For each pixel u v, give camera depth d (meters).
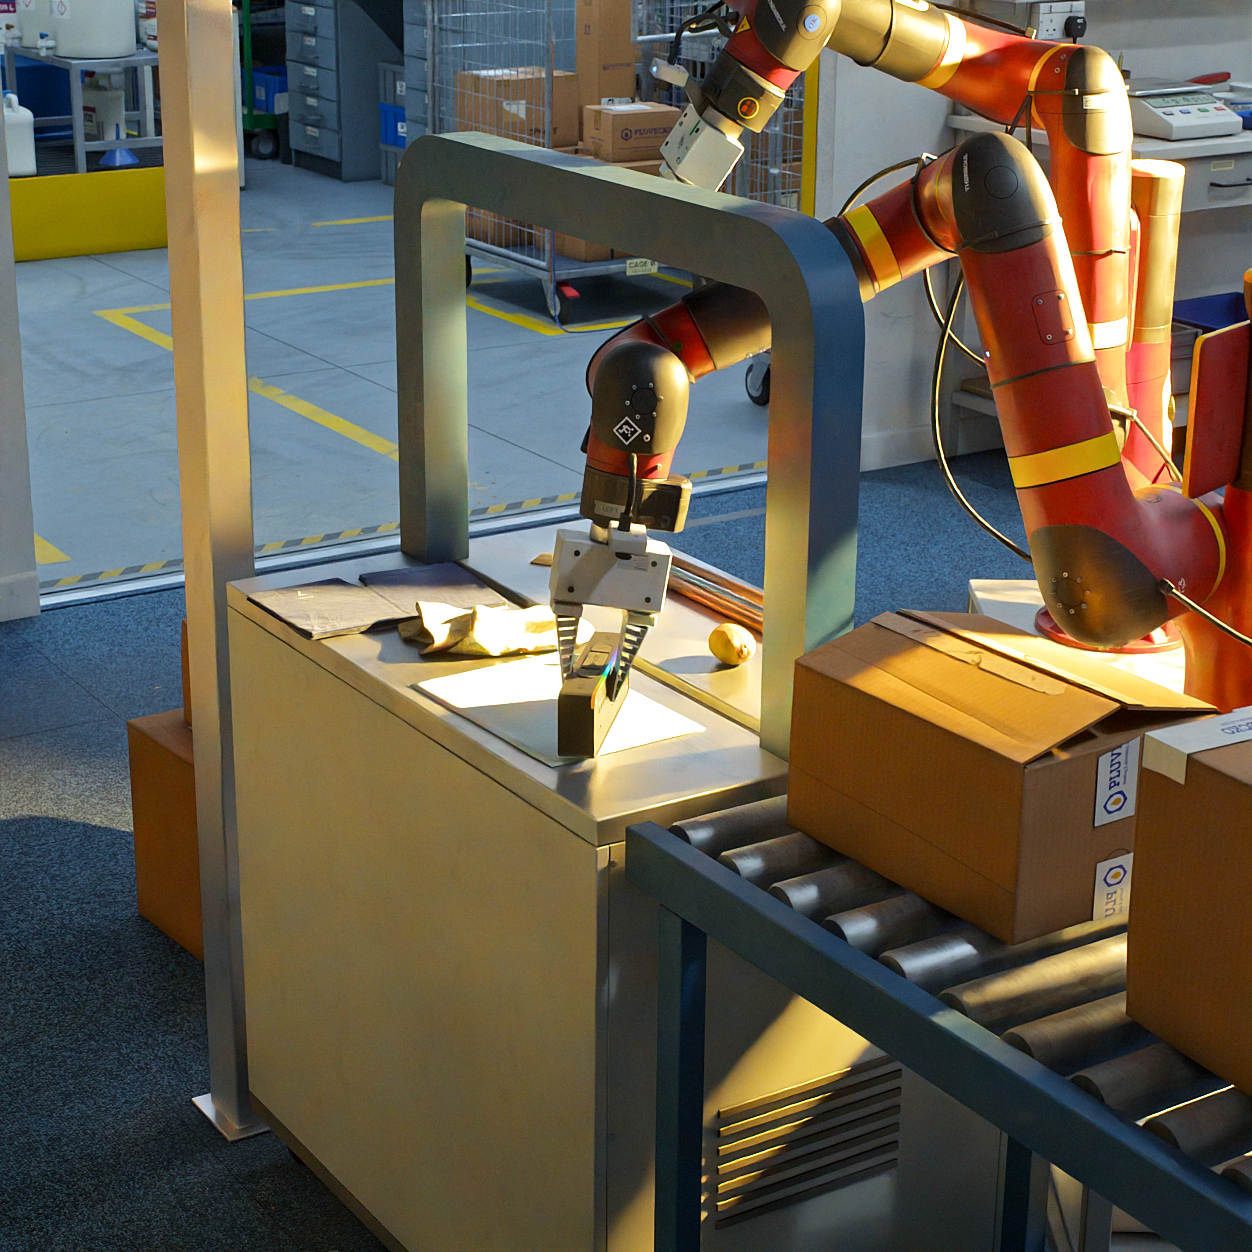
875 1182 2.747
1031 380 2.423
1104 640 2.471
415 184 2.990
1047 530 2.447
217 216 2.998
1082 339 2.433
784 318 2.408
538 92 8.407
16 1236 3.149
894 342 6.497
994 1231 2.882
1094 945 2.151
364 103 10.784
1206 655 2.595
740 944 2.261
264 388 7.335
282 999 3.144
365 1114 2.984
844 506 2.450
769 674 2.533
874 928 2.197
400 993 2.841
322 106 10.840
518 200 2.793
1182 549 2.490
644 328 2.601
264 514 6.129
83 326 8.103
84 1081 3.516
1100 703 2.153
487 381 7.443
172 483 6.381
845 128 6.219
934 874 2.213
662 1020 2.403
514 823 2.536
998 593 3.460
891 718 2.223
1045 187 2.435
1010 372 2.432
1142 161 3.141
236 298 3.041
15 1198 3.231
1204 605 2.581
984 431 6.733
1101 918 2.199
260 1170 3.300
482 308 8.414
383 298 8.557
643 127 8.286
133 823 3.970
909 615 2.371
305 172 11.093
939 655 2.284
